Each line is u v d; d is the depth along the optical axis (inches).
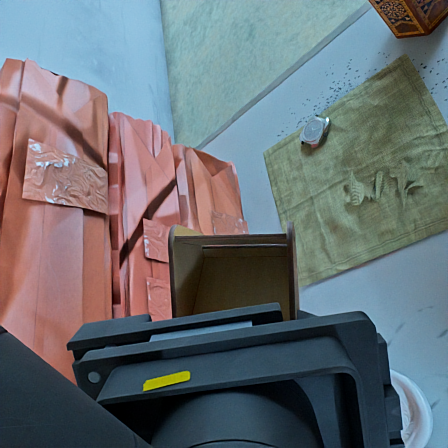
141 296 13.84
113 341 5.96
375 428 5.27
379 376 5.11
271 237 6.74
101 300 12.32
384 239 15.27
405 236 14.69
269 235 6.75
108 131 16.76
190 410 4.34
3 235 11.17
